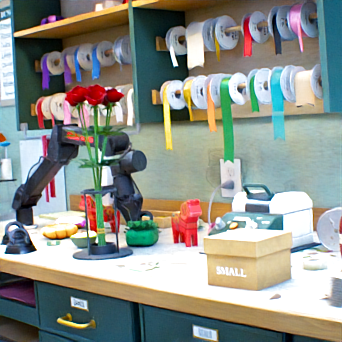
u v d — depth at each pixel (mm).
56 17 2733
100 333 1685
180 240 2035
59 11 2886
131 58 2250
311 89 1834
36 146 3114
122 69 2639
